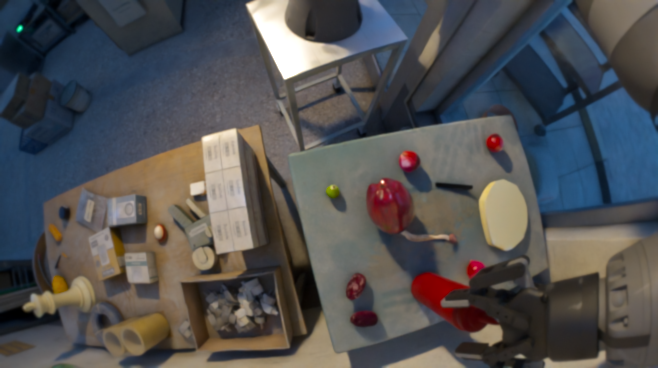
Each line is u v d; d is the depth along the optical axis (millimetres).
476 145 455
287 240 1449
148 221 673
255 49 1607
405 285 416
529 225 439
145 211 667
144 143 1489
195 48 1599
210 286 654
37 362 352
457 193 441
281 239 685
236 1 1674
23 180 1386
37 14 1006
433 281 353
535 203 446
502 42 562
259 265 673
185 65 1577
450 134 455
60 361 426
